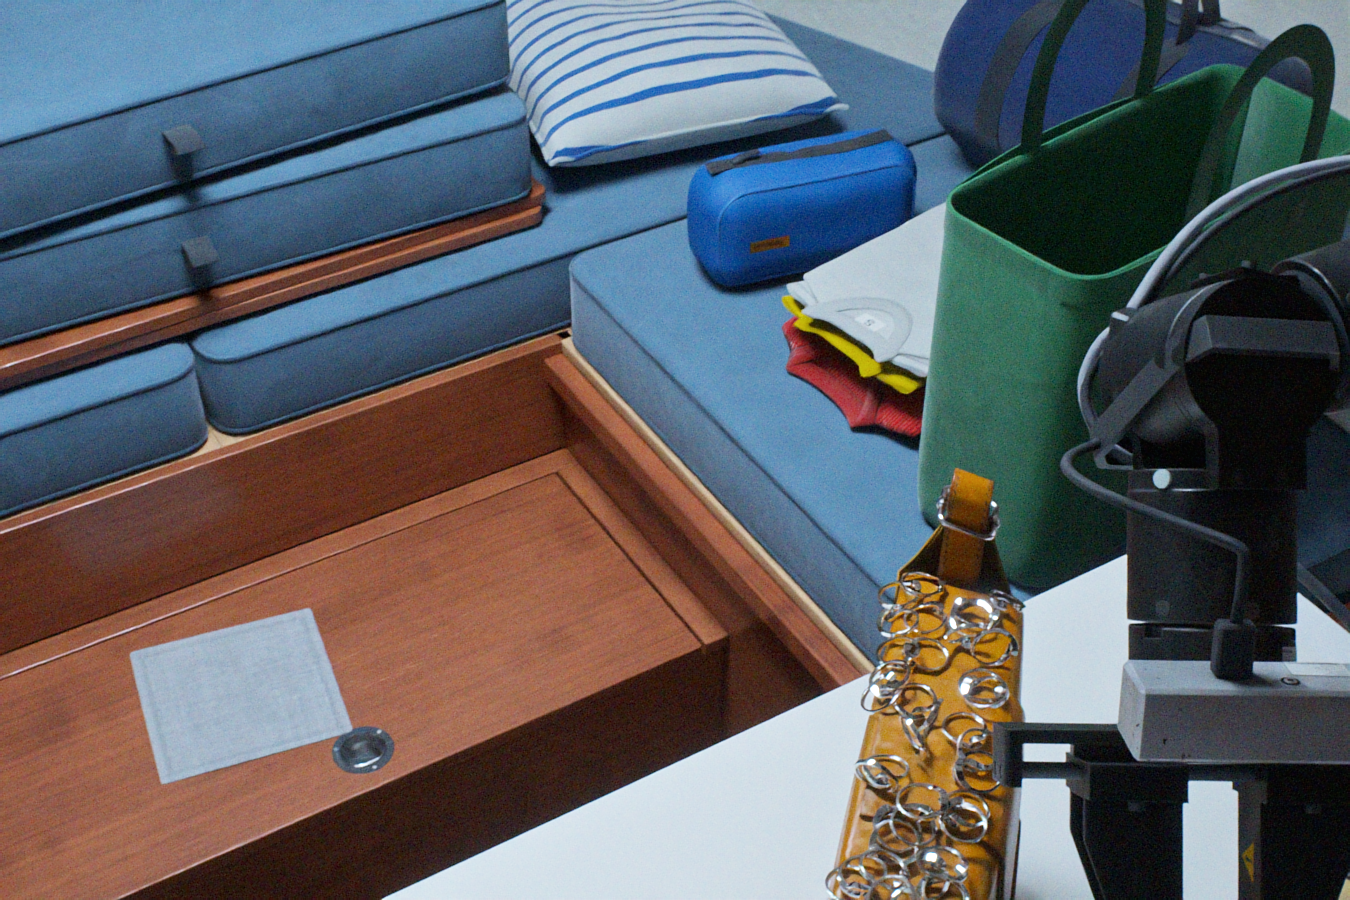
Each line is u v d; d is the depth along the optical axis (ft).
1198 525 1.894
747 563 5.410
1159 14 4.598
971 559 2.922
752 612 5.561
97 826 5.163
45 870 5.045
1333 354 2.008
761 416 5.340
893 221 5.795
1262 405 2.021
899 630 2.859
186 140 5.225
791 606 5.272
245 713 5.487
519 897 3.209
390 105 5.661
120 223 5.332
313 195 5.598
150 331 5.524
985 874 2.518
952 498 2.869
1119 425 2.149
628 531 6.131
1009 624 2.880
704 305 5.755
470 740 5.418
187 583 5.909
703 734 6.042
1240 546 1.867
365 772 5.317
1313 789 2.057
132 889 4.998
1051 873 3.256
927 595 2.891
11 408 5.352
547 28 6.443
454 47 5.680
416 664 5.654
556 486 6.306
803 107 6.352
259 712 5.490
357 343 5.796
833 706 3.560
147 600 6.283
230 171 5.523
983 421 4.552
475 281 5.906
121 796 5.247
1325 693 1.874
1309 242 4.656
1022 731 2.078
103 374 5.480
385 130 5.714
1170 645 2.060
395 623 5.790
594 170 6.371
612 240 6.116
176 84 5.231
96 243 5.328
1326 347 2.008
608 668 5.646
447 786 5.491
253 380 5.661
